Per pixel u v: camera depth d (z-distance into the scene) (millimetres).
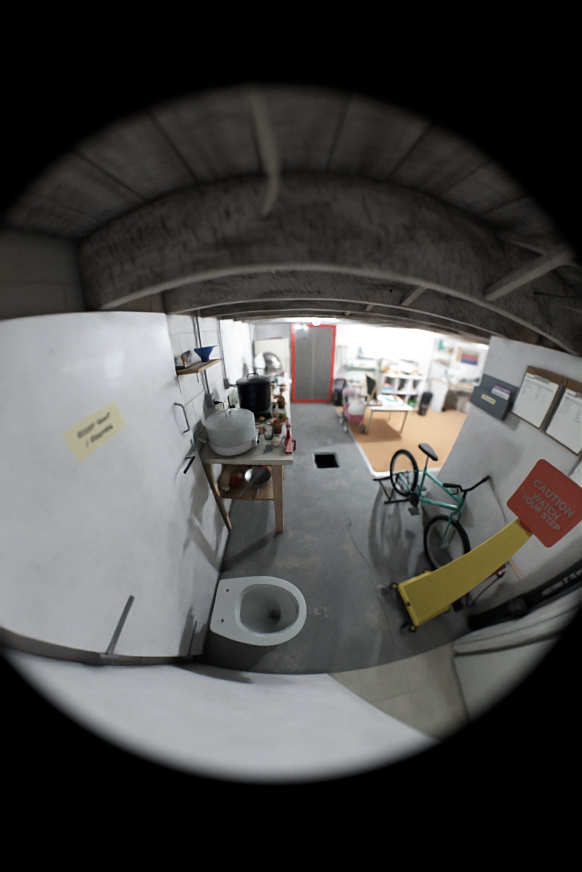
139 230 243
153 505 612
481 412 926
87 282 293
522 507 355
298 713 198
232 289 678
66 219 138
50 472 247
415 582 792
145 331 551
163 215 232
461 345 3116
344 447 2601
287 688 388
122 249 262
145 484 581
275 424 1268
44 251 157
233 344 1955
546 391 425
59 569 213
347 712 177
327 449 2582
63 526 255
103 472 402
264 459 1081
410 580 903
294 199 223
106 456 417
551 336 242
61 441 280
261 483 1439
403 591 853
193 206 228
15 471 169
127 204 189
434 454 1223
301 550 1368
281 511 1355
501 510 700
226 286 671
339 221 243
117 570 379
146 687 200
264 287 673
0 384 138
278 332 3459
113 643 255
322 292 671
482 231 174
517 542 327
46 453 241
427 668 453
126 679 197
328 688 363
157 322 610
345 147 113
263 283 663
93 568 303
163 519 662
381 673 519
